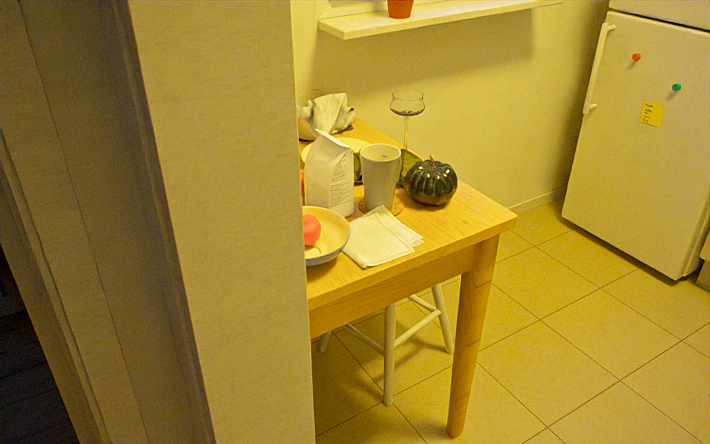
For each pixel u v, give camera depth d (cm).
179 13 53.5
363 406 172.0
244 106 61.4
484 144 230.8
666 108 199.6
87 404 102.0
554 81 236.5
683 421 167.2
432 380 180.5
